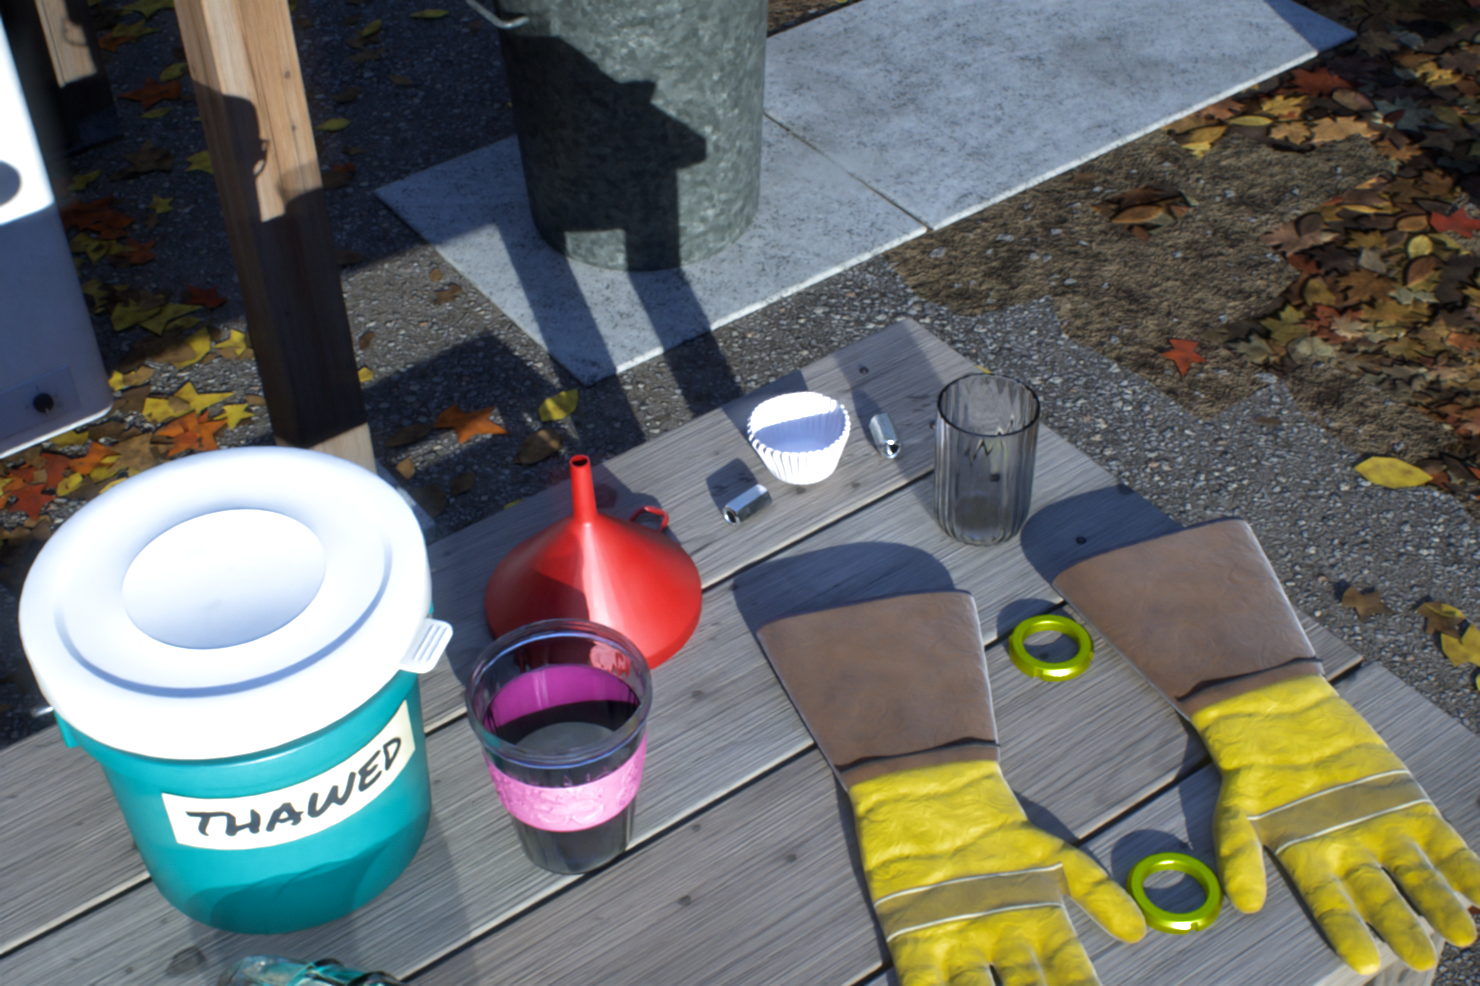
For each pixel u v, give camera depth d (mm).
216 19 2064
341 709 1043
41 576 1093
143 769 1048
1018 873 1154
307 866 1124
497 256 3015
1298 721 1226
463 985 1131
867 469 1437
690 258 2972
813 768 1237
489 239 3048
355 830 1128
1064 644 1306
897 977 1114
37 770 1258
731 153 2896
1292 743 1214
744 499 1394
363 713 1064
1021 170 3136
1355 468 2619
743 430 1473
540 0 2693
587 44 2710
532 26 2735
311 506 1133
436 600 1355
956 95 3303
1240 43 3391
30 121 2452
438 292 2969
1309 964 1123
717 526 1399
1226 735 1222
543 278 2971
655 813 1216
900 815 1184
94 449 2734
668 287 2944
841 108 3286
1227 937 1137
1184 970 1122
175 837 1106
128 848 1210
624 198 2879
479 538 1398
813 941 1144
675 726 1266
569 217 2940
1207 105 3269
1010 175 3127
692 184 2883
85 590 1089
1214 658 1262
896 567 1363
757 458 1450
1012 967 1110
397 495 1132
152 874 1171
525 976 1134
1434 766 1222
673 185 2872
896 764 1208
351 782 1099
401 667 1066
